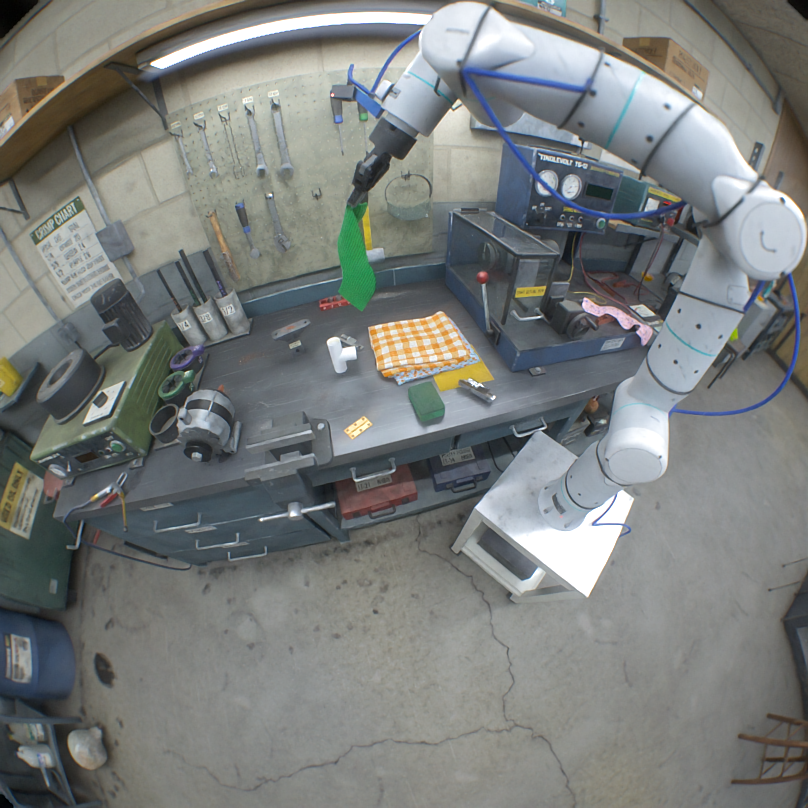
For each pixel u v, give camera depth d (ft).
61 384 1.498
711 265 0.746
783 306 5.226
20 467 2.565
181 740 2.034
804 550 2.933
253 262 2.769
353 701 2.894
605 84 0.422
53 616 2.609
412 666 3.236
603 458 1.559
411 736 2.576
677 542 3.946
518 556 3.267
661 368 1.172
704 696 2.085
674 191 0.597
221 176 1.921
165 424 2.238
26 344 1.925
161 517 2.240
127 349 2.196
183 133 1.435
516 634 3.440
